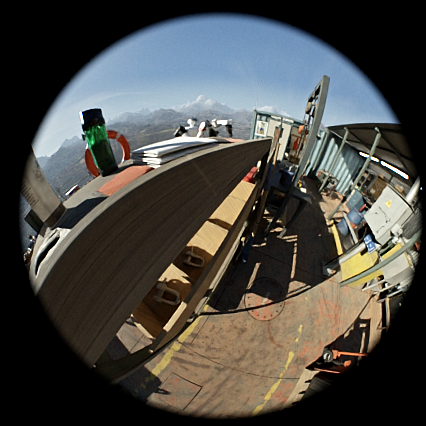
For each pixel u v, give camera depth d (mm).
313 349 369
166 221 61
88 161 602
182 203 69
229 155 103
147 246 52
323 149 2853
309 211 2149
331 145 2511
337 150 2451
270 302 933
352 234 1049
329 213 2175
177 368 350
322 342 389
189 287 377
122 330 491
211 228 442
